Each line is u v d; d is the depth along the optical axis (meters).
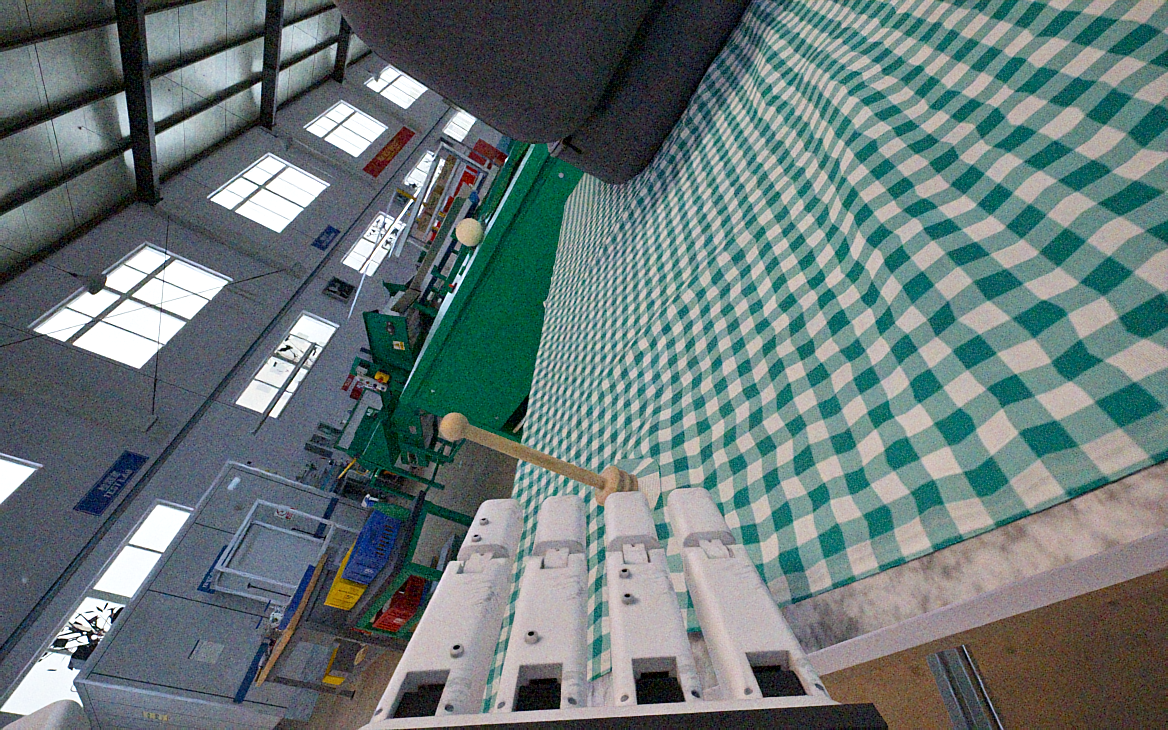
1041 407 0.122
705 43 0.455
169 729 7.006
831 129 0.241
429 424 4.800
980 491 0.127
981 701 0.556
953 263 0.157
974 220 0.160
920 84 0.210
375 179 18.985
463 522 2.959
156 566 6.311
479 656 0.095
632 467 0.262
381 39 0.361
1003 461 0.125
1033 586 0.115
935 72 0.206
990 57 0.184
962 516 0.128
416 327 3.924
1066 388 0.120
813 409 0.186
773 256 0.252
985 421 0.132
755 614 0.098
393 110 22.681
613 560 0.121
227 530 6.943
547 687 0.086
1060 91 0.154
